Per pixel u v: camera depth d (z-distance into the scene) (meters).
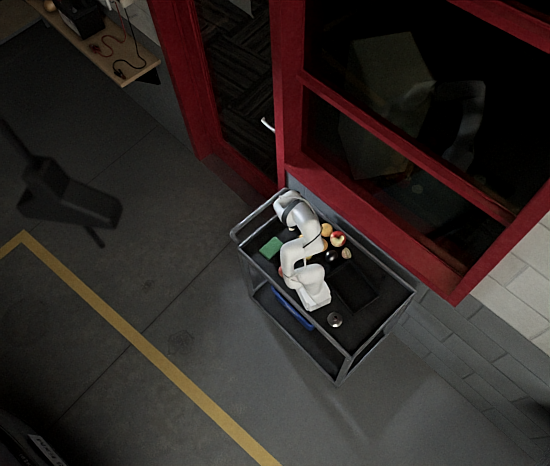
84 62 4.159
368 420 2.653
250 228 3.282
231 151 3.319
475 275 1.793
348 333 2.045
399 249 2.167
